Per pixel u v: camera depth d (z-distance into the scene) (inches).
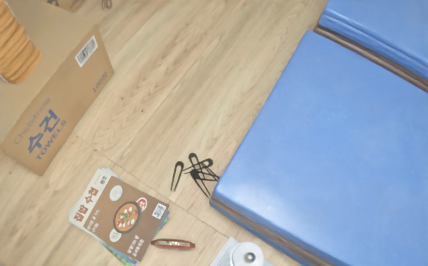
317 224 28.92
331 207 29.61
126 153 44.53
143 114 47.08
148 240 38.98
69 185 42.43
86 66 41.95
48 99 37.46
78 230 39.88
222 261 38.61
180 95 48.44
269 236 35.31
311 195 30.14
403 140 32.58
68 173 43.15
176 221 40.72
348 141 32.50
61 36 38.55
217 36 53.24
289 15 55.57
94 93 47.05
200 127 46.28
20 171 43.07
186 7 56.06
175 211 41.26
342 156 31.81
